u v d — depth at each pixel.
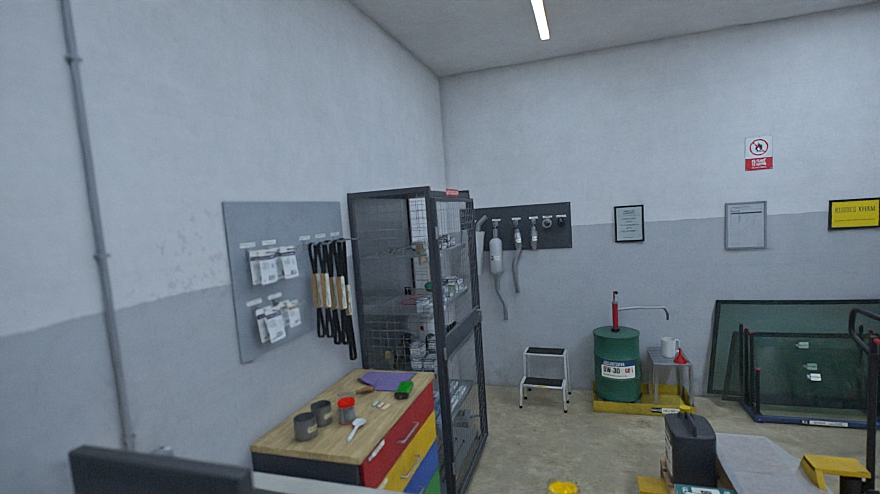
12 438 1.065
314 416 1.853
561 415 3.853
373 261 2.618
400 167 3.406
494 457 3.278
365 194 2.572
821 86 3.503
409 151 3.598
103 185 1.290
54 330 1.158
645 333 4.110
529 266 4.370
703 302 3.932
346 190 2.615
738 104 3.686
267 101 1.983
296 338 2.114
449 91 4.419
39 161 1.140
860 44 3.401
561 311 4.323
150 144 1.436
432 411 2.428
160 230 1.458
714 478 2.513
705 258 3.889
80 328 1.217
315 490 1.557
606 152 4.039
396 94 3.388
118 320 1.316
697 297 3.943
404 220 3.397
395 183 3.304
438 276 2.496
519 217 4.332
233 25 1.804
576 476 2.981
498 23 3.237
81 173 1.235
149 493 1.022
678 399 3.983
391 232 3.160
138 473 1.026
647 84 3.876
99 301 1.267
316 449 1.720
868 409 2.166
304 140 2.237
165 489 1.005
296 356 2.109
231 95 1.779
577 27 3.417
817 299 3.670
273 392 1.946
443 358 2.543
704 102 3.759
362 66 2.871
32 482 1.099
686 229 3.909
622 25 3.441
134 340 1.360
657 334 4.079
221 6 1.747
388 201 3.132
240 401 1.761
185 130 1.565
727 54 3.671
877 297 3.545
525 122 4.228
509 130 4.282
